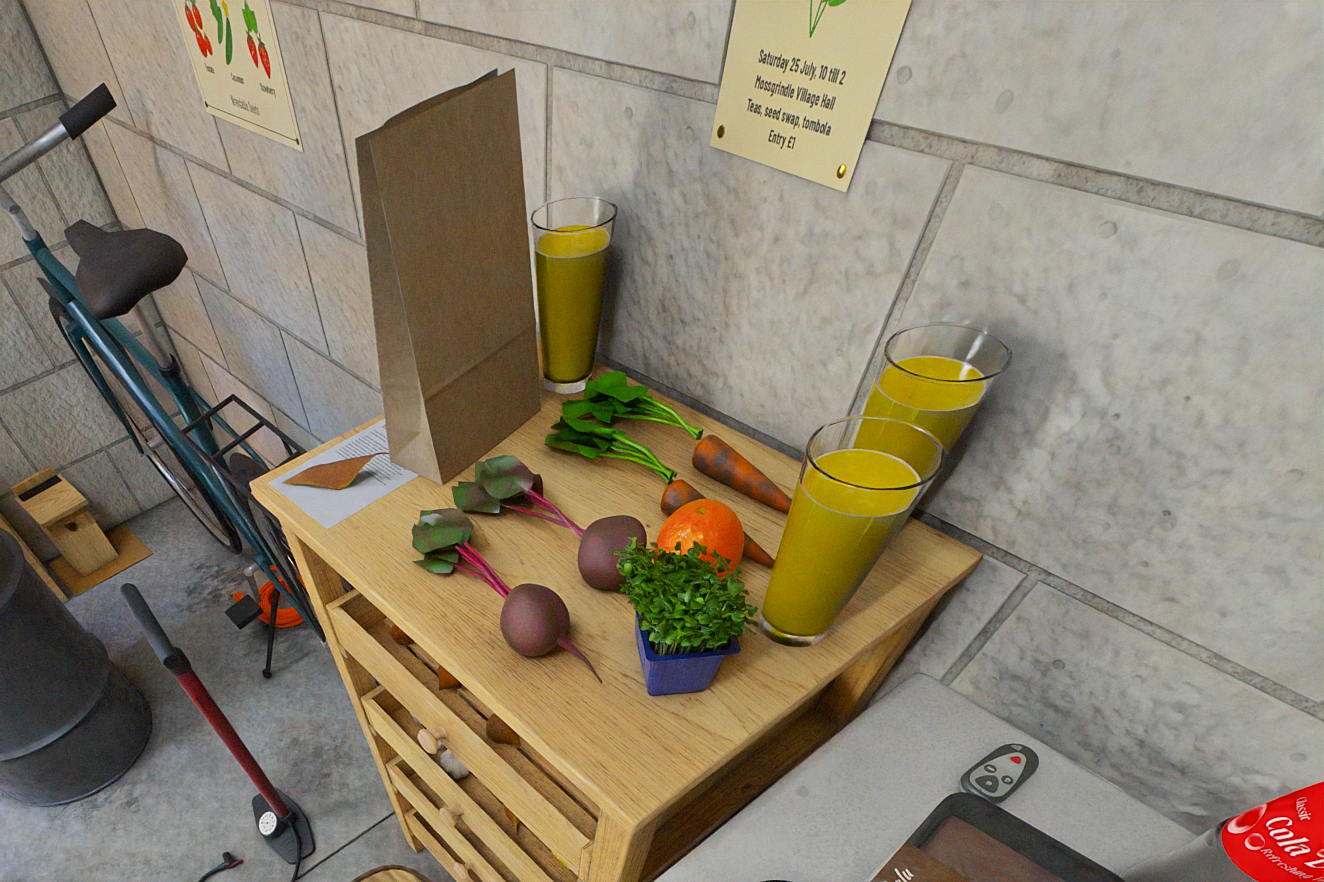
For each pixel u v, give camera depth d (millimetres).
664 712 523
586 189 662
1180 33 350
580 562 571
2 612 1285
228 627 1934
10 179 1543
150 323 1024
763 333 612
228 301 1480
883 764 540
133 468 2124
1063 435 488
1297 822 358
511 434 721
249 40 911
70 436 1961
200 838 1591
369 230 528
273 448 1827
